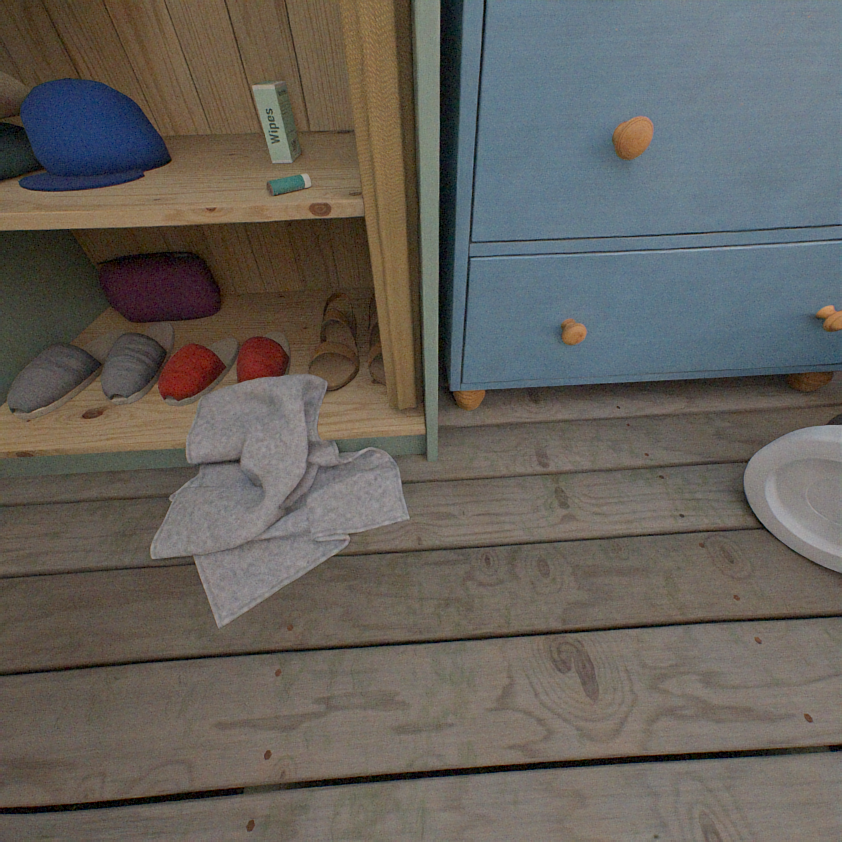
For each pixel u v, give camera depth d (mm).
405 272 444
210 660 468
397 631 486
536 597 512
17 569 557
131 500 635
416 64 305
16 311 715
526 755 400
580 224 493
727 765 393
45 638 491
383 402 662
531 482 643
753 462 549
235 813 376
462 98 396
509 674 451
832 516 504
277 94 492
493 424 747
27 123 468
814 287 580
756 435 704
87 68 658
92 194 447
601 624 488
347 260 918
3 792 392
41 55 644
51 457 643
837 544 509
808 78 402
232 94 689
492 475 658
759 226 508
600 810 372
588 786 383
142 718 431
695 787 382
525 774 390
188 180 486
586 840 359
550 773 390
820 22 371
